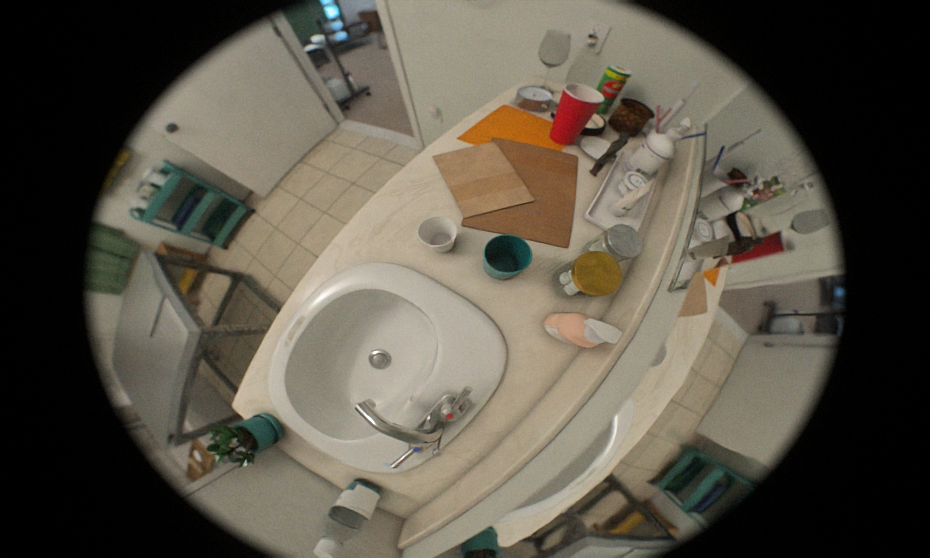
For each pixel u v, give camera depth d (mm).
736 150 220
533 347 404
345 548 191
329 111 1353
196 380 1109
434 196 455
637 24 211
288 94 941
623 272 424
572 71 467
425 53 590
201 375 1201
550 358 400
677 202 357
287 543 146
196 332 517
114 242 559
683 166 386
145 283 517
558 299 418
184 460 715
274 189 1440
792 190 109
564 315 336
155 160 607
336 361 526
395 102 1568
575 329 309
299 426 365
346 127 1522
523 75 566
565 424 287
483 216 441
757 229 158
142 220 623
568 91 344
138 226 720
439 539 224
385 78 1662
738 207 199
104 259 529
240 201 1345
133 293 512
